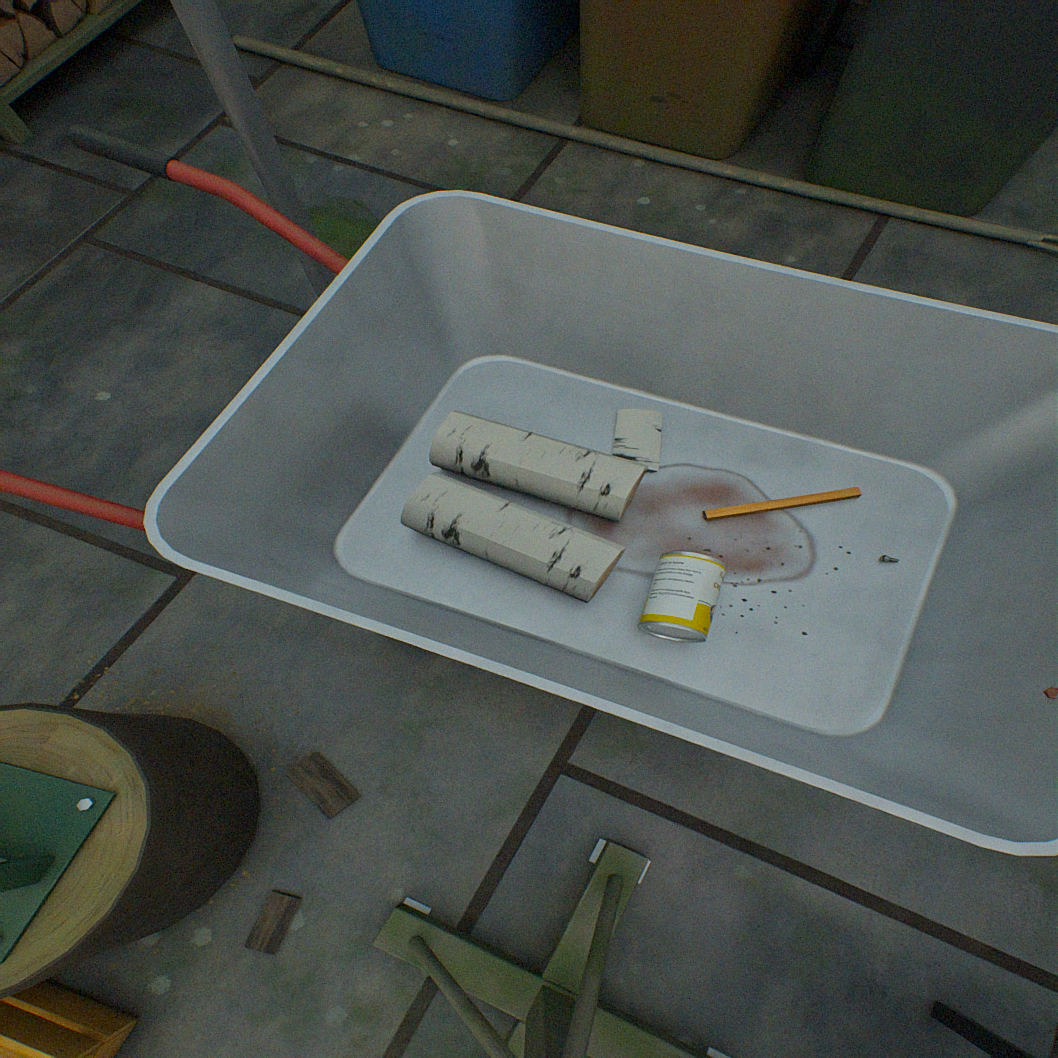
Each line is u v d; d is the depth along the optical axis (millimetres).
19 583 1328
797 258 1628
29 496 828
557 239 874
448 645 640
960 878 1113
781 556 908
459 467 914
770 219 1676
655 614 812
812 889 1107
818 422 956
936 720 759
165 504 711
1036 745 651
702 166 1717
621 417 990
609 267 879
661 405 1007
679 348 936
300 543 868
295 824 1152
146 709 1231
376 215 1698
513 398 1016
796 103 1827
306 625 1287
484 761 1186
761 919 1092
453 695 1231
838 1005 1050
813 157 1669
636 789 1166
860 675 845
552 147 1782
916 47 1375
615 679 752
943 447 924
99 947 870
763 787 1166
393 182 1740
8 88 1721
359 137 1802
